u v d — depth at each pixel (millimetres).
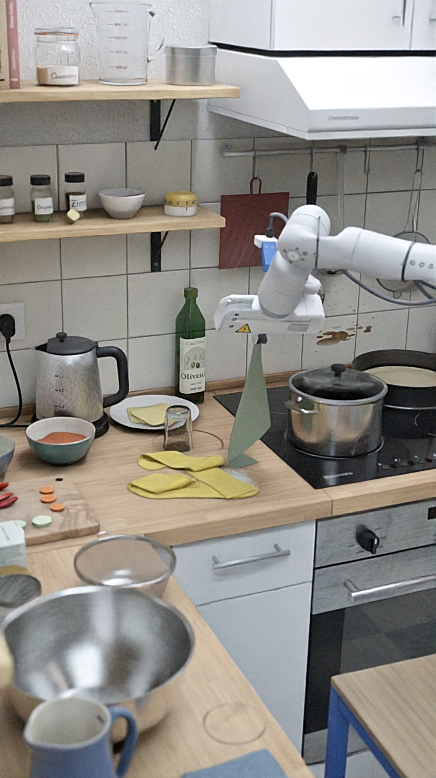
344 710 1668
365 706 1630
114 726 1264
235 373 2539
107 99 1976
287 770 1305
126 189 2227
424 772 1496
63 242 2261
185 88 2029
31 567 1743
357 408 2131
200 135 2305
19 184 2182
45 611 1443
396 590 2088
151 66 2211
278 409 2404
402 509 2103
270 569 2025
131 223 2142
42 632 1442
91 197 2251
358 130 1920
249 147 2353
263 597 2042
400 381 2544
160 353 2442
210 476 2070
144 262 2349
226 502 1976
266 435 2264
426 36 2078
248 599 2030
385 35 2043
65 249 2268
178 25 2204
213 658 1519
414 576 2178
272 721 1392
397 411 2409
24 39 2094
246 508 1956
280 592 2055
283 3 1941
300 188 2437
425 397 2392
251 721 1391
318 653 2148
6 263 2229
